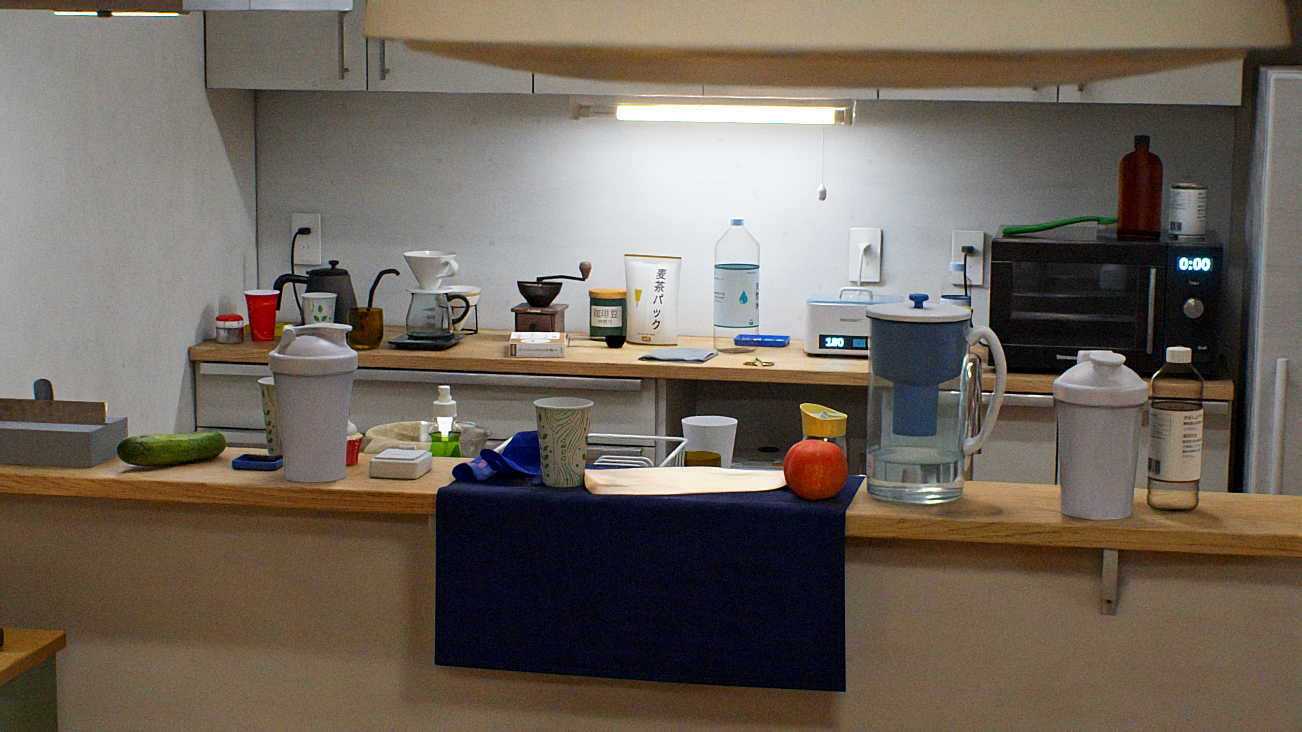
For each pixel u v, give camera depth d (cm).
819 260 542.6
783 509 304.7
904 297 540.3
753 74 72.7
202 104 530.2
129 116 491.0
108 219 482.6
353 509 315.5
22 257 445.0
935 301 539.1
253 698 333.2
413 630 327.3
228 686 333.6
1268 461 466.9
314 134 560.4
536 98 549.3
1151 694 309.6
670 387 518.4
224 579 331.3
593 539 309.3
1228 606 306.1
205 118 532.2
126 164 490.4
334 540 327.5
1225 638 306.8
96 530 333.8
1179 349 303.8
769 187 542.3
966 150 532.9
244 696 333.4
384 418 523.7
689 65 71.6
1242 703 307.6
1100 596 309.0
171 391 518.7
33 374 451.4
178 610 333.3
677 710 321.9
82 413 335.0
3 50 434.3
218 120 540.0
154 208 505.7
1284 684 306.3
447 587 313.9
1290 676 306.0
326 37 523.8
